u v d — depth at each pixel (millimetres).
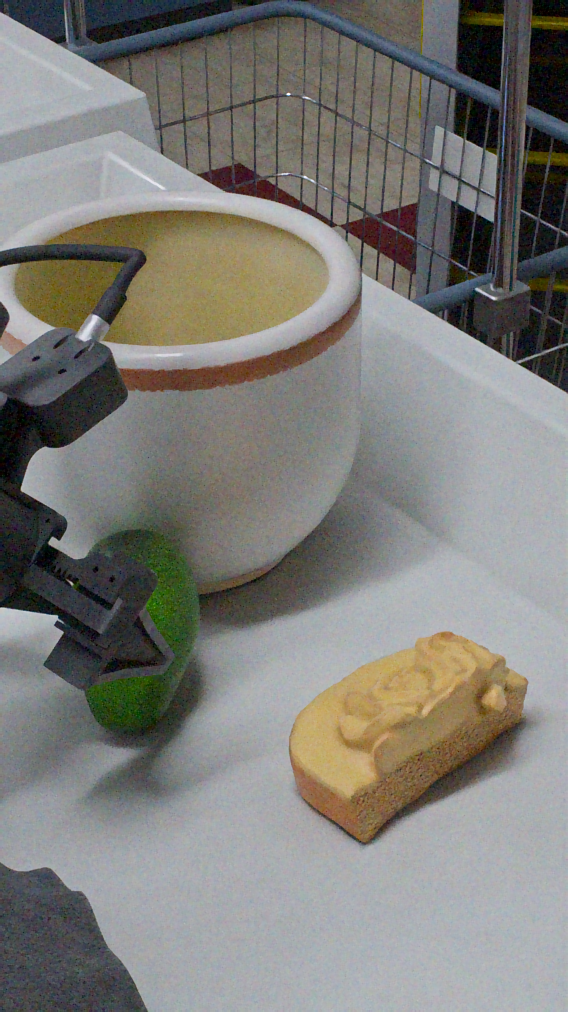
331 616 1082
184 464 1009
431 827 946
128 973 853
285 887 914
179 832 944
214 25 2287
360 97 3870
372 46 2238
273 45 4098
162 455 1006
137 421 997
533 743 995
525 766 981
